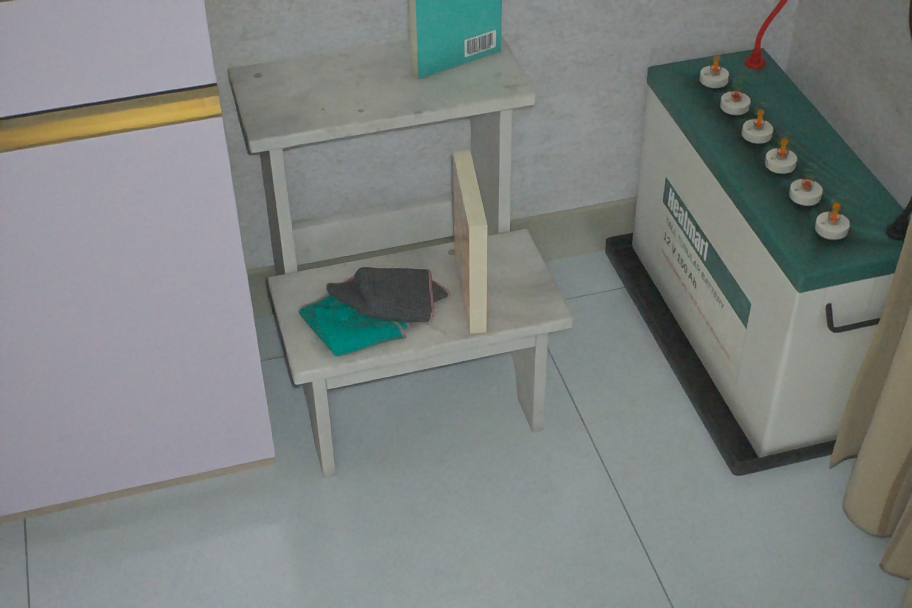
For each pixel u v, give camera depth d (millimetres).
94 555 1762
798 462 1869
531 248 1853
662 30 1969
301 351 1704
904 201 1824
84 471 1711
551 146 2056
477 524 1793
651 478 1850
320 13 1792
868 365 1659
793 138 1834
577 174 2108
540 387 1857
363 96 1711
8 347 1543
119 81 1357
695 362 2011
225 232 1521
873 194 1738
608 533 1780
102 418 1658
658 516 1800
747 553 1753
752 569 1733
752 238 1739
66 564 1752
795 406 1793
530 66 1945
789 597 1700
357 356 1696
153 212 1475
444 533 1783
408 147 1981
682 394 1970
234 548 1768
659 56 1999
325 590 1716
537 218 2134
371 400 1968
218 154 1448
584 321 2091
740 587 1713
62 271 1493
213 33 1767
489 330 1730
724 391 1935
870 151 1886
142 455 1721
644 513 1804
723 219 1819
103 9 1300
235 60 1803
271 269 2049
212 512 1814
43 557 1760
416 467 1870
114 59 1339
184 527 1795
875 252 1650
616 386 1984
